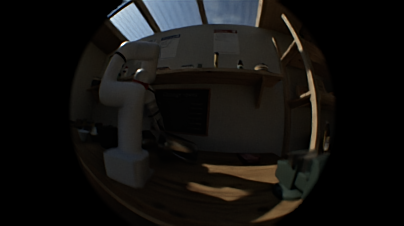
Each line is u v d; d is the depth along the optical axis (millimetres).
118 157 205
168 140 441
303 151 176
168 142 439
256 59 746
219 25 841
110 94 235
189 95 794
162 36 940
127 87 257
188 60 841
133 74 750
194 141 759
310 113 611
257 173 349
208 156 604
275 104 687
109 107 968
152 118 565
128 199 156
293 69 678
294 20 518
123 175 197
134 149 257
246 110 722
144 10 632
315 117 318
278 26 717
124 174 198
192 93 792
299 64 601
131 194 164
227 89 761
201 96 778
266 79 588
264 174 330
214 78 684
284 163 224
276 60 715
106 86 230
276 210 121
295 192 139
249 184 273
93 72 983
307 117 615
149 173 287
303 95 427
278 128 664
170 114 803
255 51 754
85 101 912
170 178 301
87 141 366
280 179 218
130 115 255
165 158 455
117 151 239
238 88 748
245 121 715
